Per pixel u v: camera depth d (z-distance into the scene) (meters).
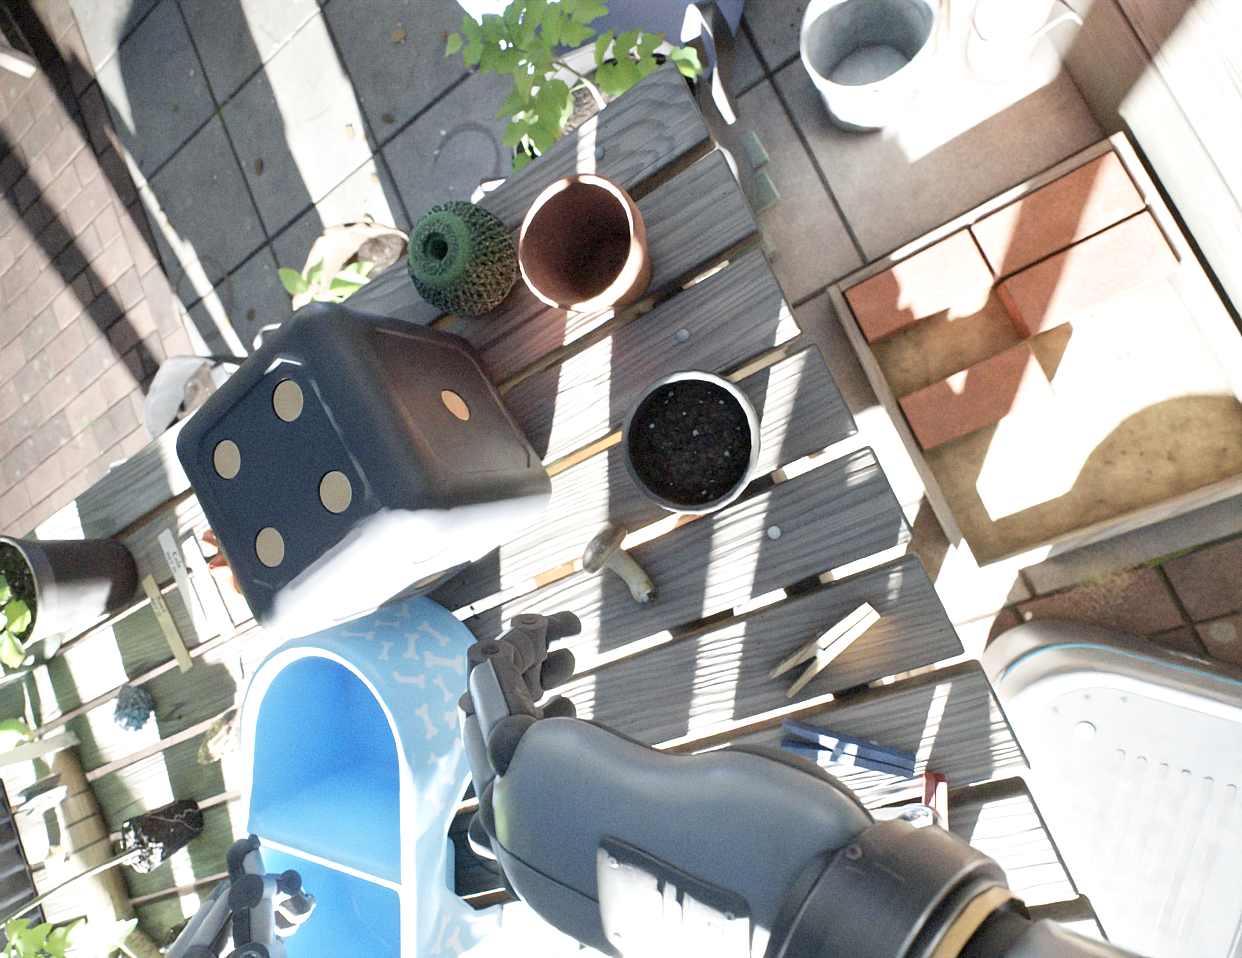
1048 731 0.808
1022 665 0.873
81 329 1.933
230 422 0.346
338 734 0.511
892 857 0.125
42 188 1.976
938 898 0.116
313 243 1.568
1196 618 0.947
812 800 0.141
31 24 1.958
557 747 0.171
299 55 1.558
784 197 1.144
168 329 1.782
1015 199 0.938
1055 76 0.984
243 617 0.564
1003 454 1.001
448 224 0.398
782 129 1.140
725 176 0.388
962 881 0.121
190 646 0.593
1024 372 0.937
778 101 1.142
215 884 0.597
